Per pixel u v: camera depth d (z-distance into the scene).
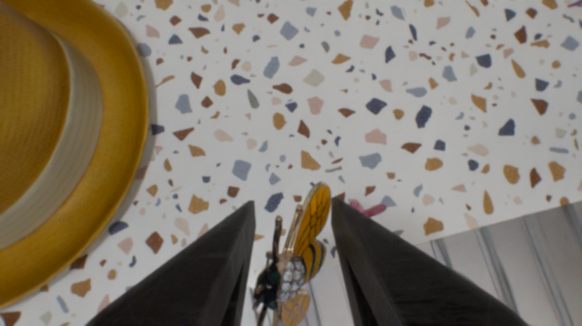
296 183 0.371
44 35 0.341
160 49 0.405
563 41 0.398
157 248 0.360
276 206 0.367
